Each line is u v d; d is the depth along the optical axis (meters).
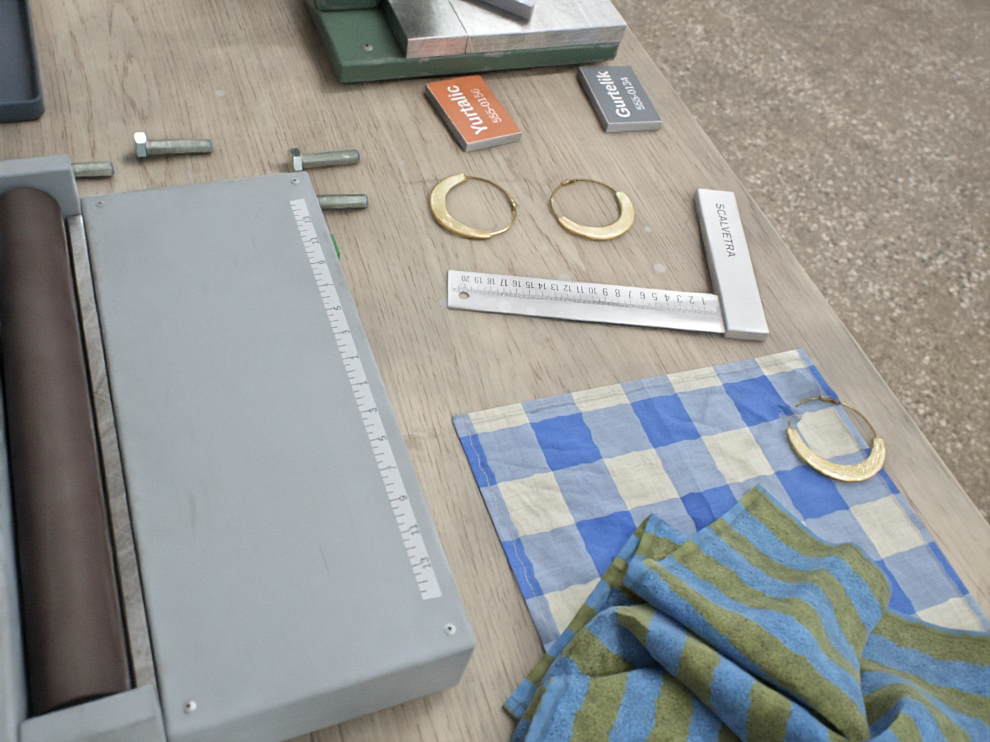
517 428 0.635
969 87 2.720
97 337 0.545
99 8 0.843
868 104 2.574
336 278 0.599
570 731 0.490
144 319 0.554
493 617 0.551
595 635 0.515
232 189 0.633
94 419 0.525
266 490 0.499
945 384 1.964
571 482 0.616
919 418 1.893
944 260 2.215
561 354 0.684
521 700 0.519
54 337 0.505
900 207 2.313
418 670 0.464
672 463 0.638
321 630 0.458
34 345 0.497
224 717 0.426
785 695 0.518
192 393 0.529
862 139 2.466
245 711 0.429
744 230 0.803
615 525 0.601
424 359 0.660
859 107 2.558
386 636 0.461
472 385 0.653
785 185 2.290
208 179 0.733
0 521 0.430
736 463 0.648
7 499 0.454
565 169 0.813
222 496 0.493
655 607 0.542
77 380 0.499
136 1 0.858
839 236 2.204
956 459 1.842
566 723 0.491
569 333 0.697
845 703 0.493
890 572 0.614
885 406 0.705
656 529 0.594
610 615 0.516
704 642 0.524
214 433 0.515
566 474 0.619
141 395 0.522
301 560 0.478
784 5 2.833
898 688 0.519
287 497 0.499
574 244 0.757
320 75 0.837
